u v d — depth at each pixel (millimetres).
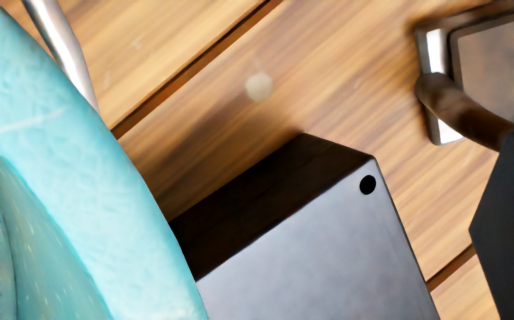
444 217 372
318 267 308
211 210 319
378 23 340
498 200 91
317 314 312
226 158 339
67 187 131
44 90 126
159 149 331
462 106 313
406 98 352
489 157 370
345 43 339
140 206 135
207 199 327
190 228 315
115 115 323
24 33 126
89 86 194
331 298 313
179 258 141
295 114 342
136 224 135
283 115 341
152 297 139
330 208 306
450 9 347
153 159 332
